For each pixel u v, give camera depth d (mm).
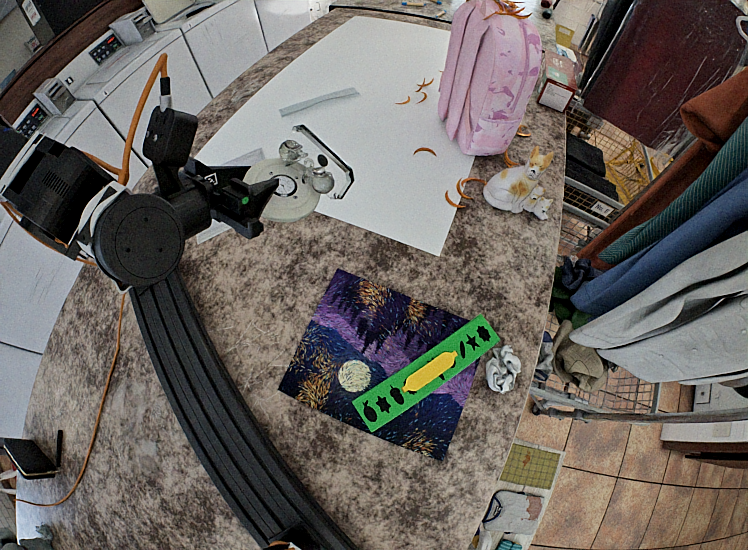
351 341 481
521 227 576
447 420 434
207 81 1526
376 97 730
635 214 459
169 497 359
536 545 970
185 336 438
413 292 519
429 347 479
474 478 399
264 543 316
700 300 280
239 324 491
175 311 455
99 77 965
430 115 702
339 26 947
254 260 539
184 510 353
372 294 513
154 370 449
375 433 425
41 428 359
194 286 516
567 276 826
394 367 466
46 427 363
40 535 220
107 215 127
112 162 1149
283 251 547
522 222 580
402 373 355
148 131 182
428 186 608
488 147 581
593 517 998
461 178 569
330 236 560
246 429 387
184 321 455
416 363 360
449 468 406
